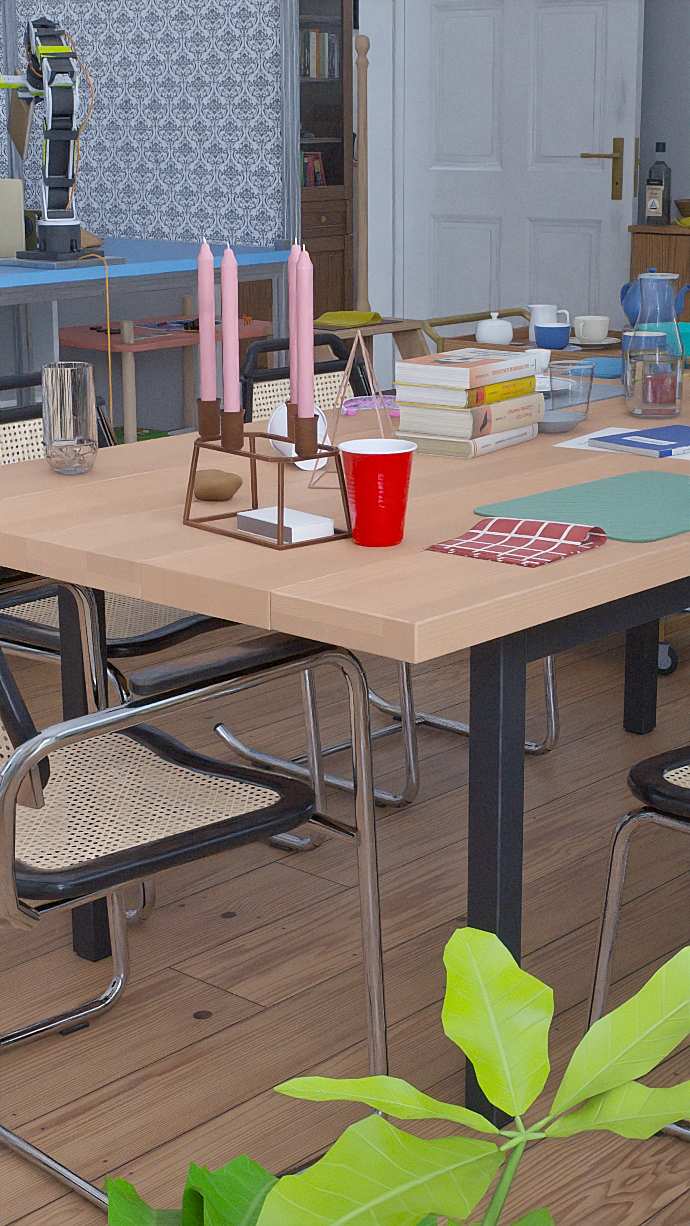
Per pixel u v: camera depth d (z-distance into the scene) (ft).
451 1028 2.201
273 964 9.811
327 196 30.239
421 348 19.815
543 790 12.265
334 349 13.015
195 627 10.268
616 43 22.152
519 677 7.768
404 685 11.644
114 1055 8.882
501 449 9.899
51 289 14.071
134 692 6.744
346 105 30.216
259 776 7.936
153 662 15.105
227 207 16.334
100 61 16.987
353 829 7.662
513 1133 2.179
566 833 11.544
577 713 13.801
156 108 16.653
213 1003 9.390
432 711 13.861
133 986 9.574
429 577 7.249
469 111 23.521
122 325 18.959
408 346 19.924
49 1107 8.425
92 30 16.978
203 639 15.744
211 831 7.385
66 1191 7.775
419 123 23.950
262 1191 2.687
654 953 9.917
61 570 7.843
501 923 7.959
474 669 7.766
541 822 11.722
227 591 7.214
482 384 9.661
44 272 13.951
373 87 24.419
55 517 8.328
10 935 10.167
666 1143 8.111
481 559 7.530
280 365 16.107
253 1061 8.821
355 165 31.433
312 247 30.180
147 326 20.430
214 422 8.095
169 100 16.535
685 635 15.795
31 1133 8.214
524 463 9.515
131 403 19.144
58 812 7.702
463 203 23.805
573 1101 2.211
